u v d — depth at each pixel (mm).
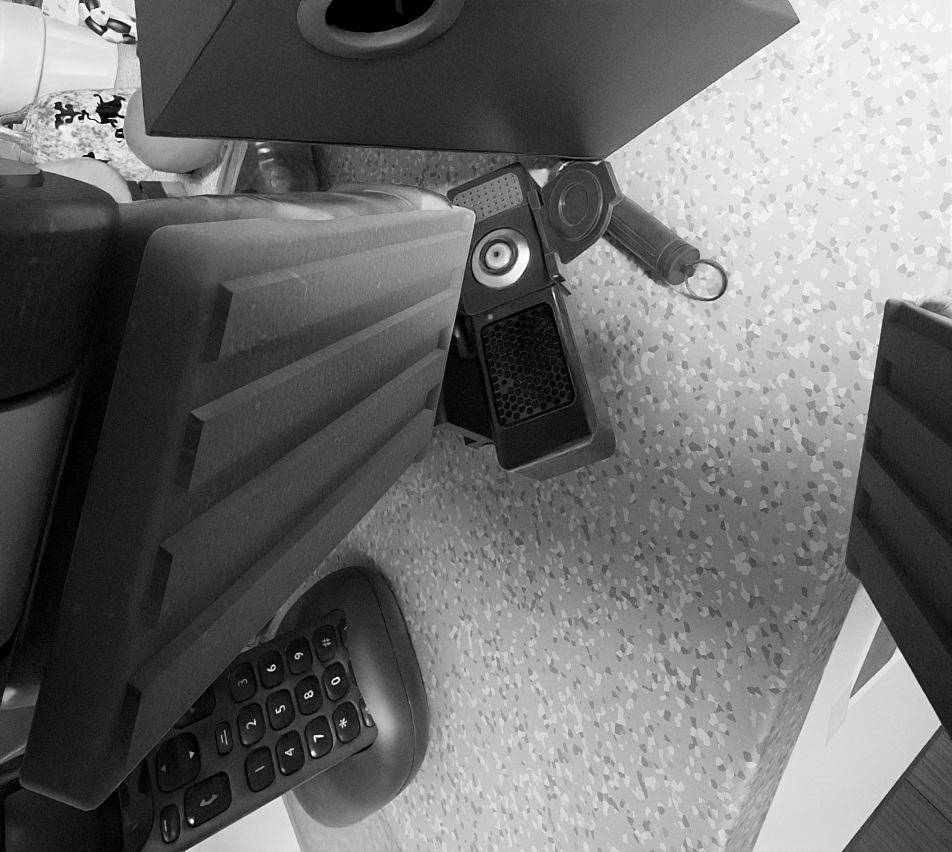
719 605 222
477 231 260
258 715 278
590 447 218
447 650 307
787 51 223
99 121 610
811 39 218
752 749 211
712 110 240
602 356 263
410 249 56
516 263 247
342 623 309
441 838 299
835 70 212
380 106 188
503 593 287
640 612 242
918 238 192
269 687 286
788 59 222
